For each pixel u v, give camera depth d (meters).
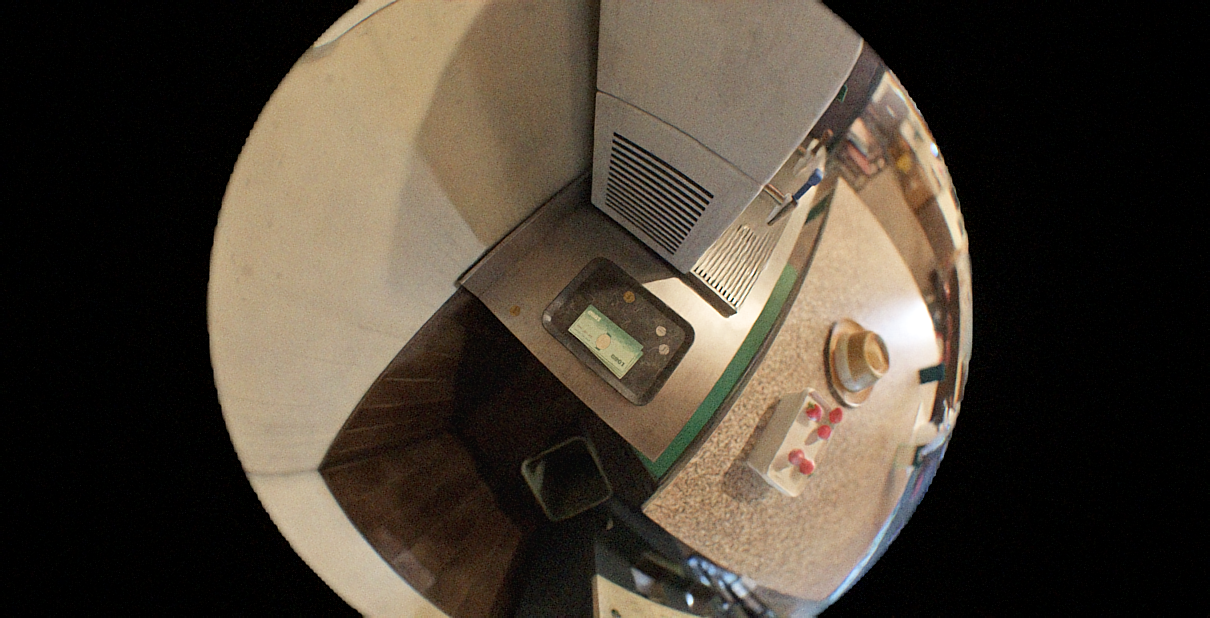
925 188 1.472
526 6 0.161
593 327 0.526
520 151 0.362
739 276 0.542
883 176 2.221
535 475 0.791
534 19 0.185
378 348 0.387
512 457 1.197
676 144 0.313
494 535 0.719
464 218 0.374
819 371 0.495
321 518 0.234
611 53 0.246
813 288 0.560
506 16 0.161
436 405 0.792
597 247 0.587
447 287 0.457
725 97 0.209
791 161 0.729
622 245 0.590
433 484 0.729
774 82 0.154
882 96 1.711
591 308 0.536
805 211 0.655
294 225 0.147
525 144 0.358
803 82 0.130
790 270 1.284
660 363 0.509
